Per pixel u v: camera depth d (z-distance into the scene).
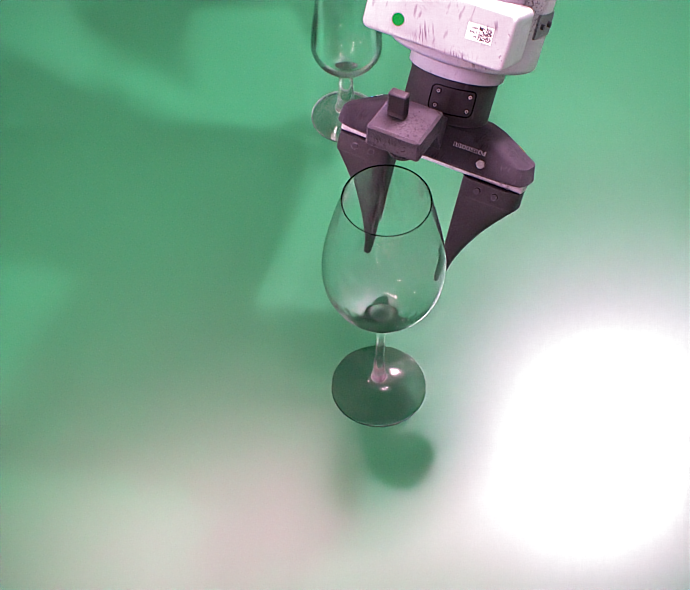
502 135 1.035
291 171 1.285
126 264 1.231
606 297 1.220
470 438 1.149
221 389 1.169
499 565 1.093
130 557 1.093
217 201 1.267
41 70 1.343
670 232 1.255
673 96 1.335
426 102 1.017
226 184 1.277
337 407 1.162
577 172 1.288
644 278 1.230
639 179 1.285
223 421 1.154
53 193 1.269
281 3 1.390
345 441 1.146
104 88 1.332
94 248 1.240
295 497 1.120
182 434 1.148
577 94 1.336
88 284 1.220
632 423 1.158
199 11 1.384
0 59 1.349
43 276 1.224
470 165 1.028
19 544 1.098
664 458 1.142
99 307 1.209
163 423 1.152
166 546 1.098
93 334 1.195
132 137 1.303
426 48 0.985
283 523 1.109
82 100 1.325
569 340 1.197
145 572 1.087
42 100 1.324
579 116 1.322
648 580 1.089
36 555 1.093
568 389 1.173
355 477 1.130
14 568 1.088
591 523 1.112
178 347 1.189
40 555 1.093
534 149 1.301
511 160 1.021
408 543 1.101
